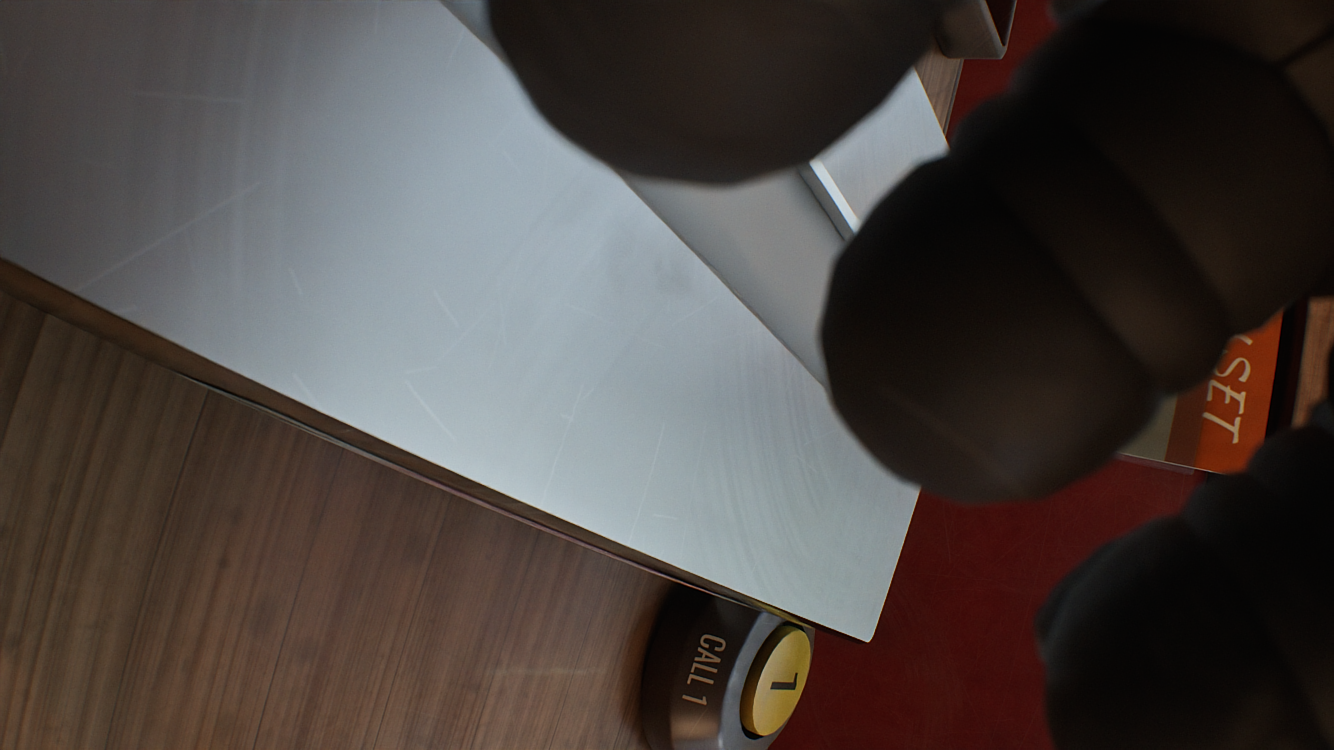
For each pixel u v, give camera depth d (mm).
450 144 91
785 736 725
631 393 126
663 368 132
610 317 119
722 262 149
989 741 637
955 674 667
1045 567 655
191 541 139
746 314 148
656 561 141
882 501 217
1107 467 650
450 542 192
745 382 152
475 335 100
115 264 64
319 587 164
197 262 71
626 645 256
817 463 182
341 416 87
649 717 262
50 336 113
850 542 205
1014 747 626
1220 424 245
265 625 155
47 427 115
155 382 129
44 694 119
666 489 138
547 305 109
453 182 93
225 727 149
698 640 257
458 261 96
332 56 77
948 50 368
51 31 55
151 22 62
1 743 113
